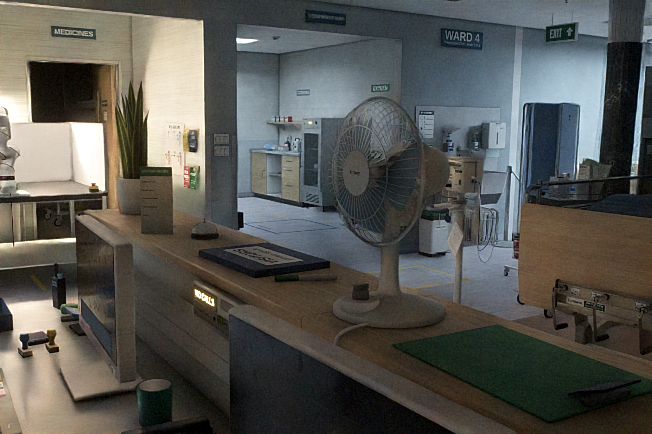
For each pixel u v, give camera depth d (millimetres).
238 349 997
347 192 1221
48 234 8449
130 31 7653
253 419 972
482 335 1131
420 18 7198
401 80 7166
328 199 10857
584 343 3714
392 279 1246
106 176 5802
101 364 1889
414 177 1105
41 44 7177
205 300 1587
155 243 1956
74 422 1562
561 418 819
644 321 3053
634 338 4612
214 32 5992
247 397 983
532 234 3466
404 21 7090
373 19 6878
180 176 6646
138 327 2188
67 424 1551
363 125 1171
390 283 1246
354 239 8369
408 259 7185
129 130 2517
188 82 6308
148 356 2004
